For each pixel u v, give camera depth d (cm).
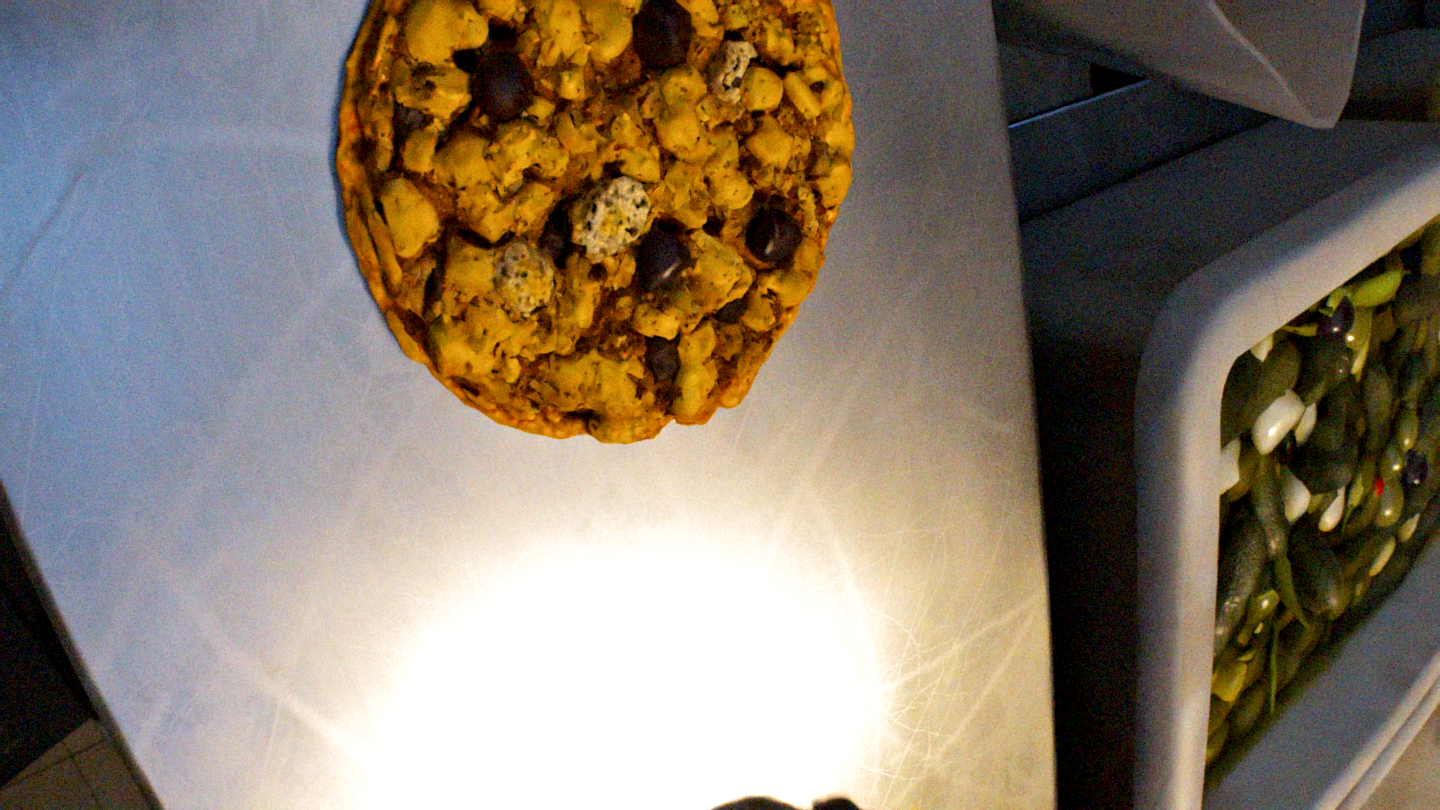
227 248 13.2
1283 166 32.9
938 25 18.6
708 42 15.1
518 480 16.5
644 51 14.6
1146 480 20.7
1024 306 21.6
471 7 13.3
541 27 13.8
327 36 13.2
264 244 13.5
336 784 16.0
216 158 12.8
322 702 15.6
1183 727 22.4
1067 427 25.2
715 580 19.1
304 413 14.4
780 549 19.7
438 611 16.3
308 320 14.1
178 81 12.2
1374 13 55.7
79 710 76.4
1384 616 36.1
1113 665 26.4
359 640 15.7
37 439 12.2
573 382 15.5
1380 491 32.9
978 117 19.7
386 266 13.8
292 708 15.3
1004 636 23.9
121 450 13.0
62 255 11.9
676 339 16.3
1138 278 25.8
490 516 16.4
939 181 19.5
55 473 12.5
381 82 13.1
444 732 16.9
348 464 14.9
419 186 13.7
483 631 16.8
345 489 15.0
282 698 15.2
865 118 18.3
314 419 14.5
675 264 15.4
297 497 14.6
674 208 15.3
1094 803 29.4
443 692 16.7
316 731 15.6
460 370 14.6
